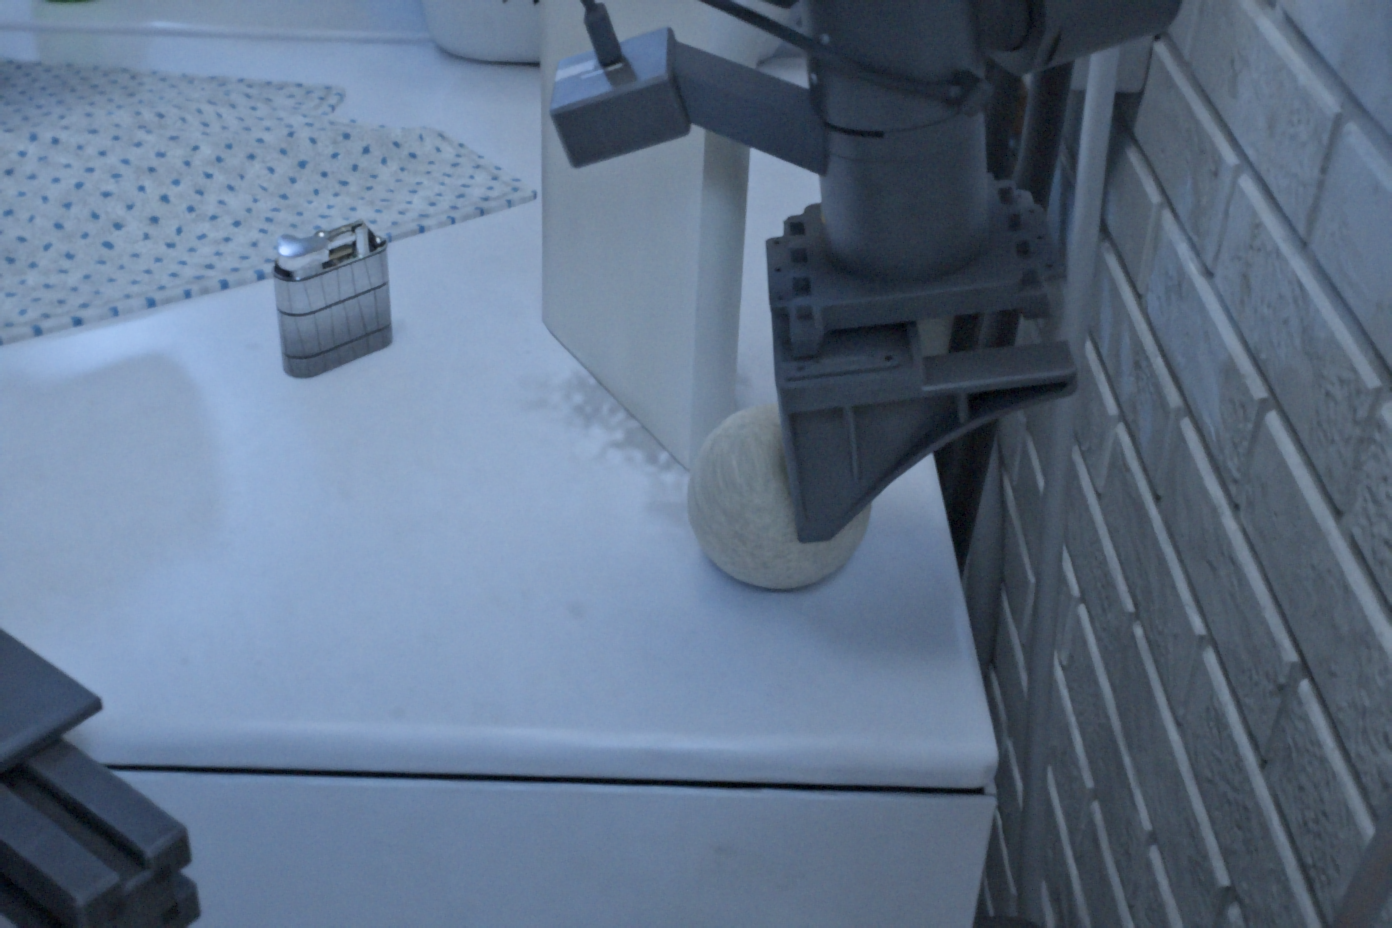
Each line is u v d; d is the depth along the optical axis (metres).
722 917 0.665
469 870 0.652
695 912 0.664
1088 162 0.895
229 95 1.045
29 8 1.211
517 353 0.841
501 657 0.654
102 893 0.502
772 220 0.971
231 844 0.645
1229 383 0.923
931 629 0.676
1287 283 0.846
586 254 0.796
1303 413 0.820
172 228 0.914
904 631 0.675
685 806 0.633
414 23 1.212
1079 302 0.922
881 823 0.637
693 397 0.739
